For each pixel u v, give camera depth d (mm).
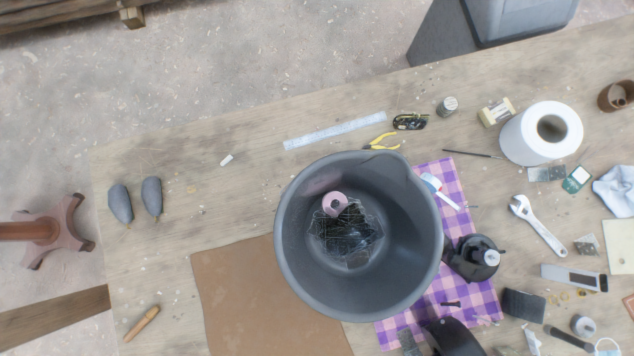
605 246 837
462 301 818
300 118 894
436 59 1445
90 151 884
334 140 884
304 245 800
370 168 681
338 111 896
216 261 836
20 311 834
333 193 806
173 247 844
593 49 918
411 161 874
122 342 810
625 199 853
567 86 903
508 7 1021
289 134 887
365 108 897
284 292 824
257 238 845
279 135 887
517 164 871
